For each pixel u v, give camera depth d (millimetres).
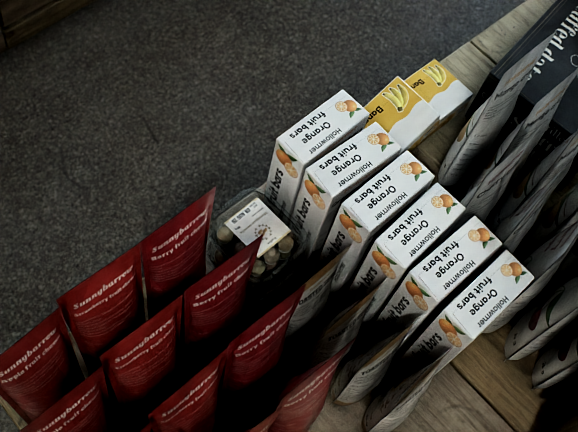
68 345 689
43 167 1615
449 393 865
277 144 762
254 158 1705
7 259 1506
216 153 1696
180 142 1695
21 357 610
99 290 650
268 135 1739
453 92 1025
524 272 729
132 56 1785
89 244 1550
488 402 871
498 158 877
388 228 730
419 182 758
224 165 1685
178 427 653
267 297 887
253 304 880
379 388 856
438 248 727
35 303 1474
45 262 1517
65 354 673
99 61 1765
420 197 794
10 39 1718
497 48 1126
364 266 768
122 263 647
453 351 730
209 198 689
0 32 1684
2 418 1359
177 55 1806
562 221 849
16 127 1649
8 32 1695
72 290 616
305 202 788
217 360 619
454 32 1979
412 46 1932
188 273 748
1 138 1631
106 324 691
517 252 966
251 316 873
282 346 728
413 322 720
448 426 847
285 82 1816
